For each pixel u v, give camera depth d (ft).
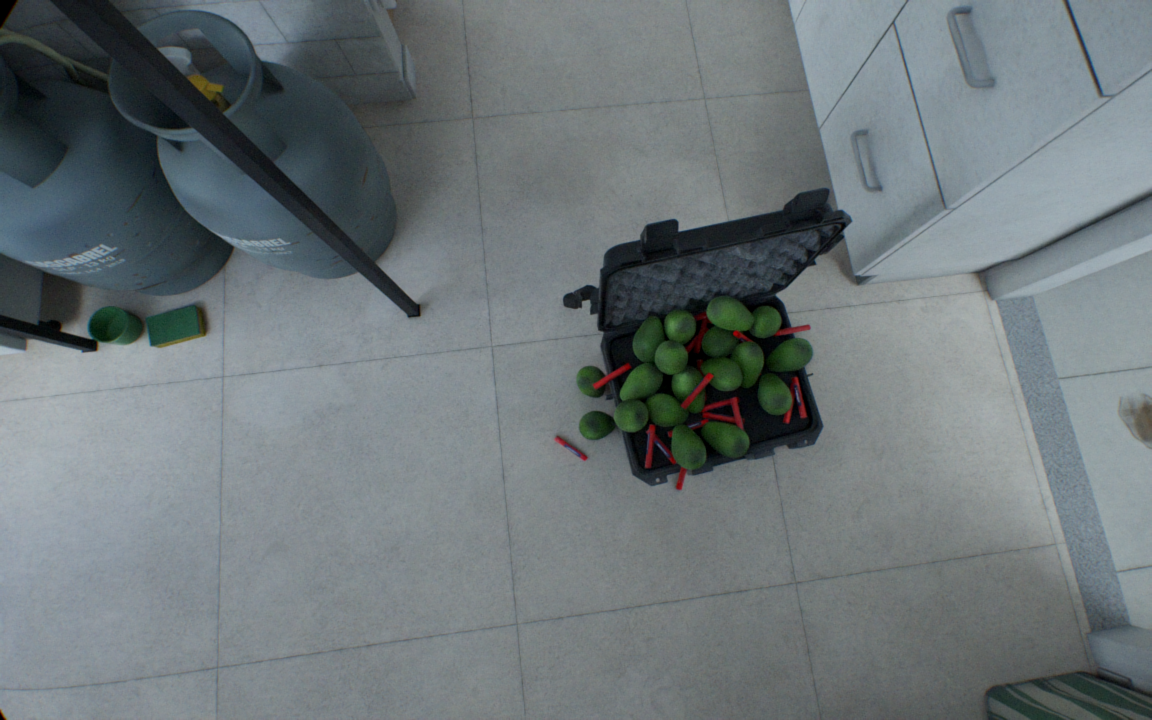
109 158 2.890
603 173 4.176
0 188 2.725
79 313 3.786
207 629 3.400
